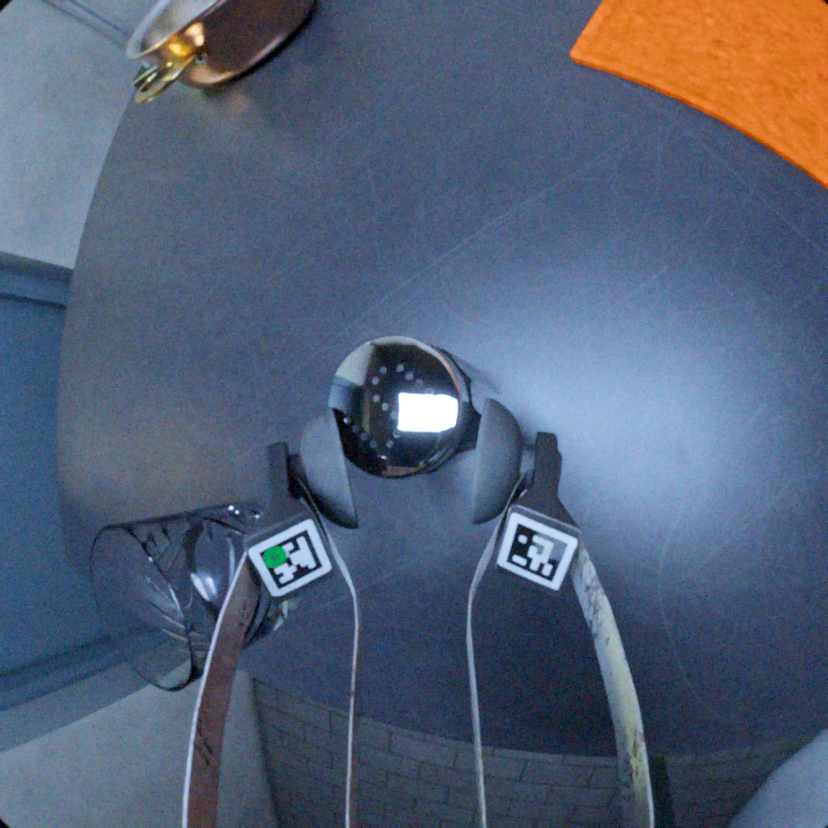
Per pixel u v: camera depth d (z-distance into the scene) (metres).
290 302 0.229
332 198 0.222
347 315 0.217
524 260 0.187
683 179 0.160
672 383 0.166
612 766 0.785
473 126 0.195
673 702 0.157
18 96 0.323
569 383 0.181
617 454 0.174
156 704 0.760
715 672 0.150
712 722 0.147
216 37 0.196
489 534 0.192
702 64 0.144
